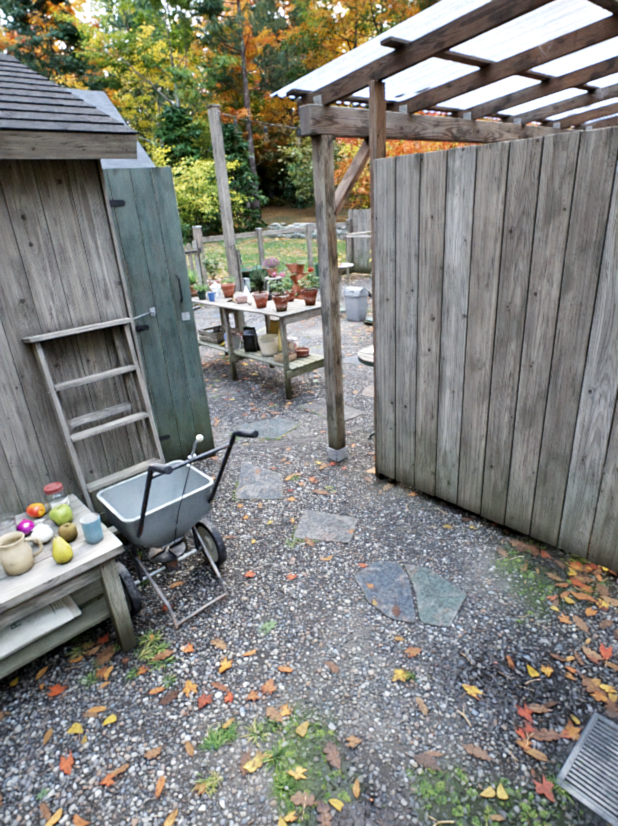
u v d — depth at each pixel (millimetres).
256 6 31105
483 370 2402
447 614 2146
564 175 1893
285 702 1819
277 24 34614
